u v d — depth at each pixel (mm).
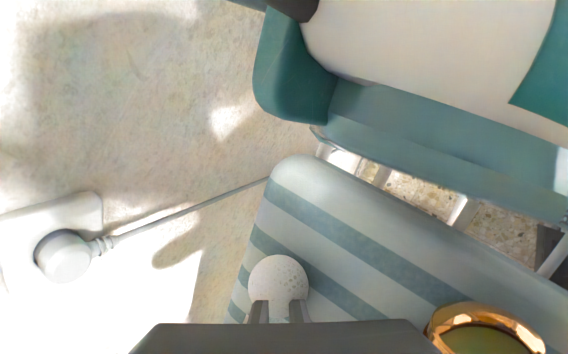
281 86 86
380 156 123
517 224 854
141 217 307
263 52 85
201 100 299
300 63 88
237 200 455
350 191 194
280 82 85
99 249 240
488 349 116
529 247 846
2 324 219
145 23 214
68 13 169
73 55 184
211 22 263
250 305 266
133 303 361
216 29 272
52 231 218
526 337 119
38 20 157
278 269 199
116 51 207
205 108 309
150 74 239
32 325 247
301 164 209
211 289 529
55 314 266
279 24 80
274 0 62
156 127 270
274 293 193
